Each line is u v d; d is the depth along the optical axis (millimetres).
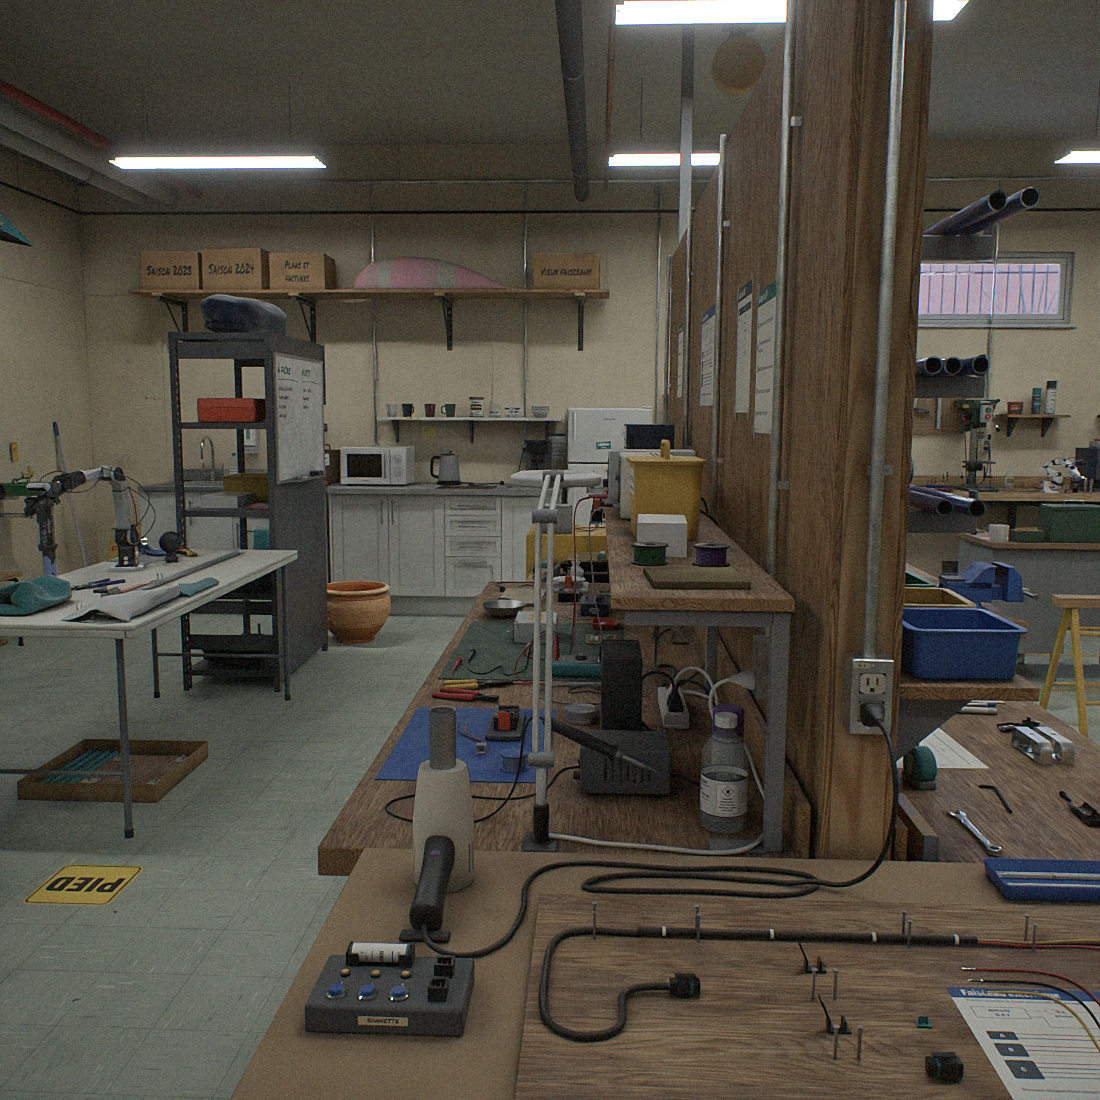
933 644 1455
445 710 1340
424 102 6256
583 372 7392
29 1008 2437
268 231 7366
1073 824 1679
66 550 7282
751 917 1238
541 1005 1039
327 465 7326
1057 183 7070
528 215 7266
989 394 7277
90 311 7502
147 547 4813
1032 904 1299
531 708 2217
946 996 1072
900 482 1378
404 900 1302
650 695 2324
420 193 7281
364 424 7516
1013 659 1457
